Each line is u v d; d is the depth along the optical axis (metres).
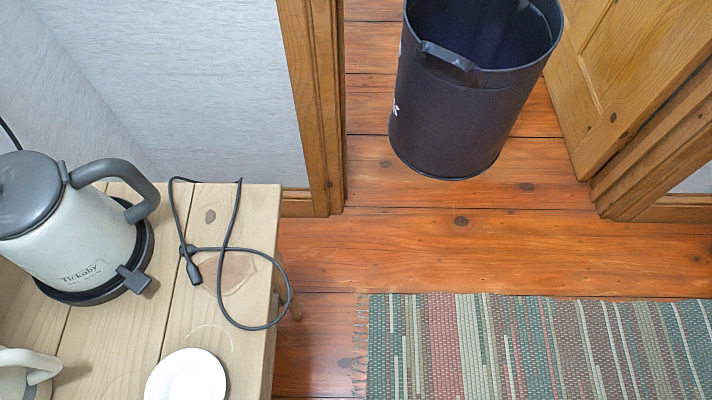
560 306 1.297
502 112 1.194
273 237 0.643
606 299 1.312
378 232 1.404
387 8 1.864
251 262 0.626
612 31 1.263
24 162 0.478
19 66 0.709
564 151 1.547
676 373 1.216
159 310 0.595
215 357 0.568
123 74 0.877
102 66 0.857
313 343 1.250
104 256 0.551
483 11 1.352
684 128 1.060
